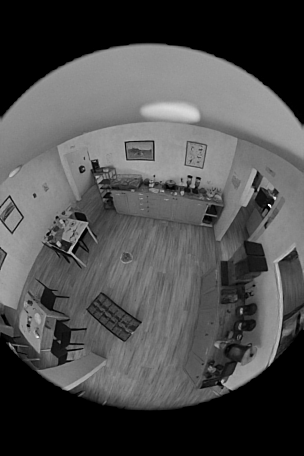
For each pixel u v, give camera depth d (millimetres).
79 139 2176
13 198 1391
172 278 2204
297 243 389
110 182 2775
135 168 2738
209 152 1954
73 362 495
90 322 1532
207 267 2295
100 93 123
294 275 1362
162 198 2664
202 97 149
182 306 1799
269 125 99
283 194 607
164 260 2484
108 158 2614
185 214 2855
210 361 499
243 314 767
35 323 731
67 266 2333
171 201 2666
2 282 864
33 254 2277
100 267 2377
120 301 1899
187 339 1318
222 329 811
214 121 526
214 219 2830
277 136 125
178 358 1039
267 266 754
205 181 2533
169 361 1010
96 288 2049
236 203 1853
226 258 2384
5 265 1130
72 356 832
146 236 2924
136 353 1163
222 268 1344
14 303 1042
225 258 2387
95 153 2524
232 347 521
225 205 2393
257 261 823
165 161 2430
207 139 1741
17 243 1665
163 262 2453
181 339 1335
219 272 1351
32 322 713
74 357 829
